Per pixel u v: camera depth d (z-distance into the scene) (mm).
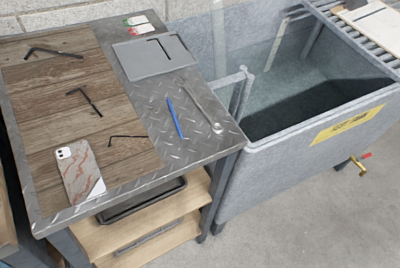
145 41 924
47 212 601
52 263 803
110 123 737
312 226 1538
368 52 1056
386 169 1782
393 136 1930
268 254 1437
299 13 1404
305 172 1332
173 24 1090
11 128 706
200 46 1242
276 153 936
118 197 635
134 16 995
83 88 793
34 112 734
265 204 1579
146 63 869
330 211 1595
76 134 709
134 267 1205
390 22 1161
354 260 1467
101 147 695
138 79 829
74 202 608
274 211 1562
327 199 1633
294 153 1030
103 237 929
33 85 782
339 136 1140
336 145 1224
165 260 1377
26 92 767
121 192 640
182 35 1150
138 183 656
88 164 659
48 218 598
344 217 1585
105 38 919
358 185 1702
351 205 1628
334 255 1469
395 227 1585
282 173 1156
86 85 800
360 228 1561
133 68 852
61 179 642
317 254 1463
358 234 1542
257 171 982
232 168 946
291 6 1339
